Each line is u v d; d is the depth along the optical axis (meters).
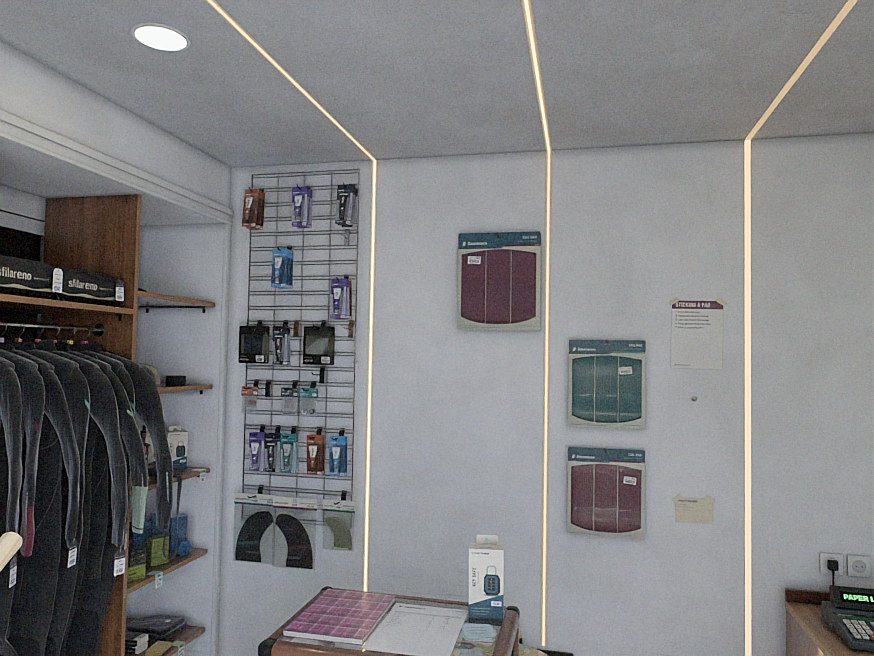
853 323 2.656
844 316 2.665
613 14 1.794
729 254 2.776
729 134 2.718
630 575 2.811
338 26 1.887
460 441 3.007
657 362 2.824
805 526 2.664
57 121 2.233
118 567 2.316
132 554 2.849
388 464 3.082
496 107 2.472
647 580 2.794
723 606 2.721
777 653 2.667
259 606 3.201
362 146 2.955
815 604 2.611
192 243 3.314
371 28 1.895
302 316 3.216
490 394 2.985
